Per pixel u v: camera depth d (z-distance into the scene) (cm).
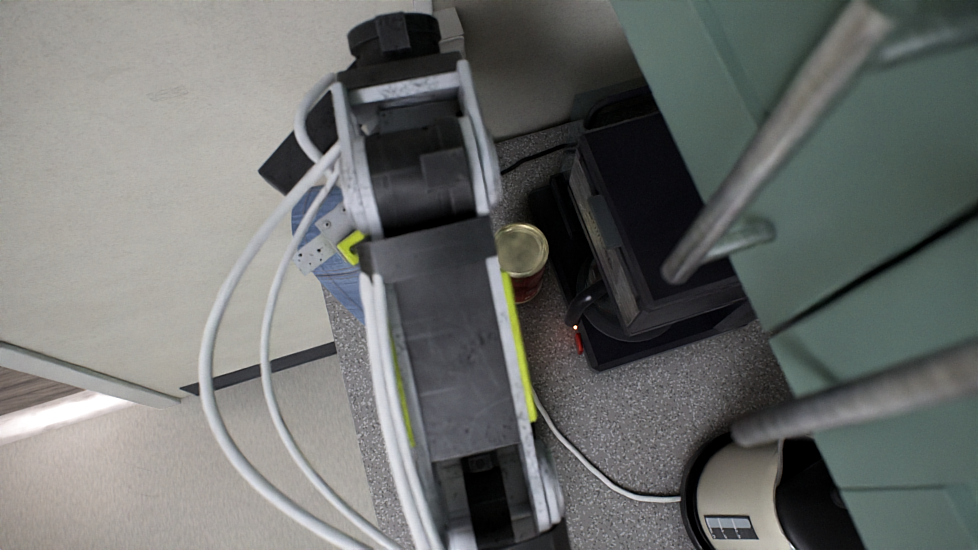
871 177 20.6
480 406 35.0
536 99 93.1
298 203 71.5
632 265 55.7
